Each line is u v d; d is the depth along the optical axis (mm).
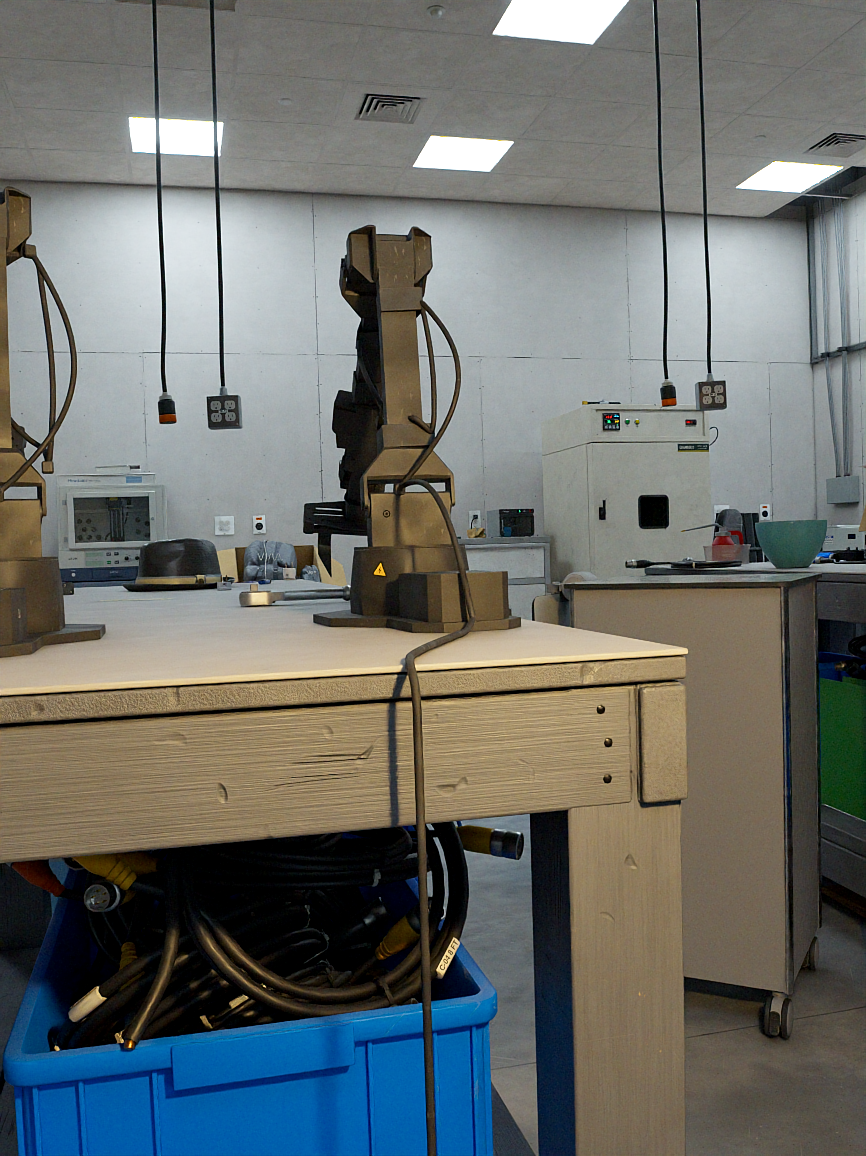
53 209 6904
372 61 5364
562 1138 764
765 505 8256
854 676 2711
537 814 793
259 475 7284
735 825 1959
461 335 7617
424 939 666
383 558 1078
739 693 1945
